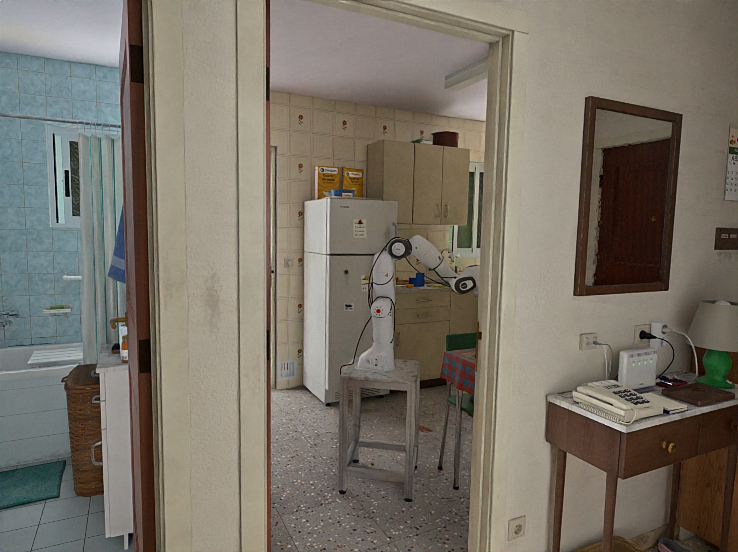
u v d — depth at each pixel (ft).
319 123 13.448
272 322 13.587
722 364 6.156
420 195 13.863
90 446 7.981
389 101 13.629
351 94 12.992
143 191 4.017
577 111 5.628
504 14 4.987
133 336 4.709
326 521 7.533
